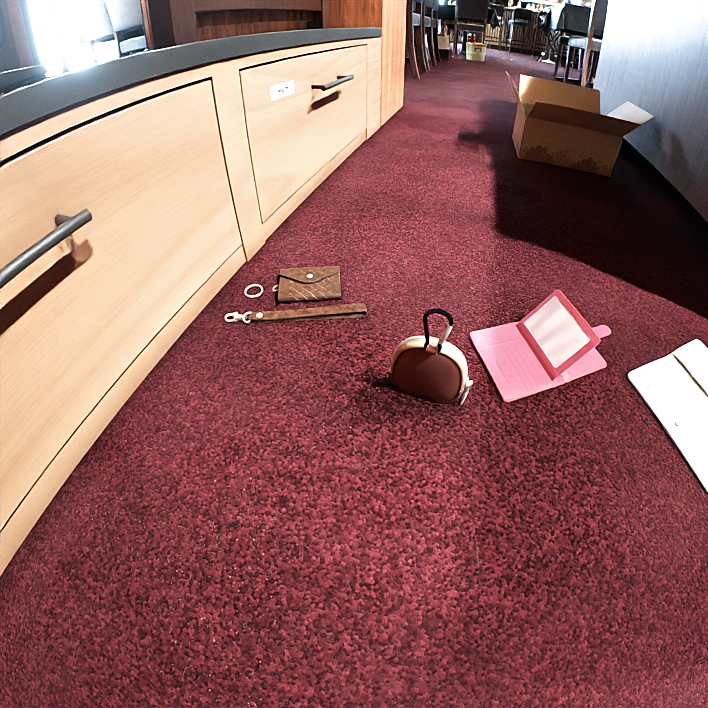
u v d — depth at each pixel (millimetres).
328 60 707
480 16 3963
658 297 499
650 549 211
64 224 227
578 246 623
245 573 226
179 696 129
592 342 365
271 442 334
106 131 276
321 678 159
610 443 312
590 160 926
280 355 427
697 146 608
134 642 158
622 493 264
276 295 516
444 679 156
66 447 269
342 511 278
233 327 463
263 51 484
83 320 287
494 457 317
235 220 524
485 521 265
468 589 216
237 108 465
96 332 305
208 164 436
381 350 436
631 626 159
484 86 2149
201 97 390
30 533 207
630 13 939
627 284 529
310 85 658
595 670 137
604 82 1246
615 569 206
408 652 177
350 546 252
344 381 399
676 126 702
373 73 1022
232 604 203
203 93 391
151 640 164
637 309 479
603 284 531
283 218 684
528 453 317
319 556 244
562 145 932
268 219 629
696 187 612
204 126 410
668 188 903
